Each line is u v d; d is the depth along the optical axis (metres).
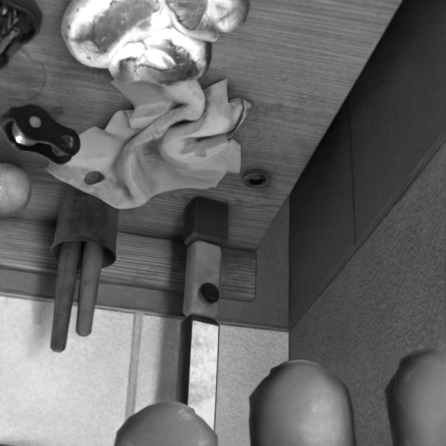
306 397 0.182
